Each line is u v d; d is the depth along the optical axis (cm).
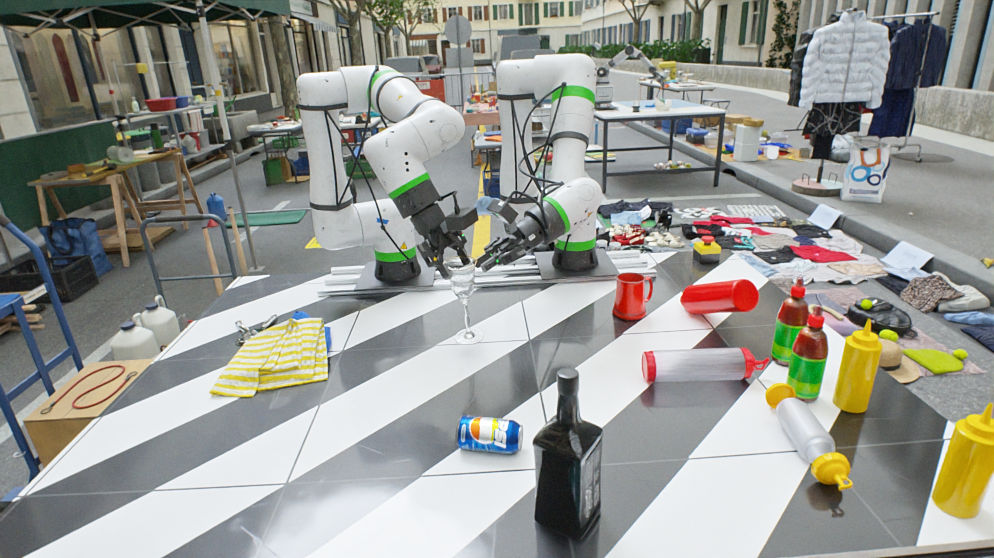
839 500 89.8
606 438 107.6
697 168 598.7
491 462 102.9
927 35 562.3
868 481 93.3
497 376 130.0
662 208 522.4
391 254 178.1
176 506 95.8
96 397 182.6
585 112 155.1
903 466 96.0
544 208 134.6
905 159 638.4
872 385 108.6
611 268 182.0
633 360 133.6
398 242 177.0
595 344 141.7
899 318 291.0
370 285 178.5
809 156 667.9
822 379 112.4
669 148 736.0
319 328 141.9
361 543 86.9
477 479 98.9
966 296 316.4
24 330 178.3
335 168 156.7
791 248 408.7
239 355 136.8
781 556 80.7
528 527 88.4
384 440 110.3
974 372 255.6
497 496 94.9
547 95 153.5
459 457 104.6
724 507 90.0
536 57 161.4
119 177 446.1
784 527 85.5
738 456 100.9
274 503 95.6
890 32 593.6
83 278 406.4
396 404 121.5
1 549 88.1
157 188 686.2
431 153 125.7
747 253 414.1
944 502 85.8
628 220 493.8
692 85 833.6
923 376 255.6
